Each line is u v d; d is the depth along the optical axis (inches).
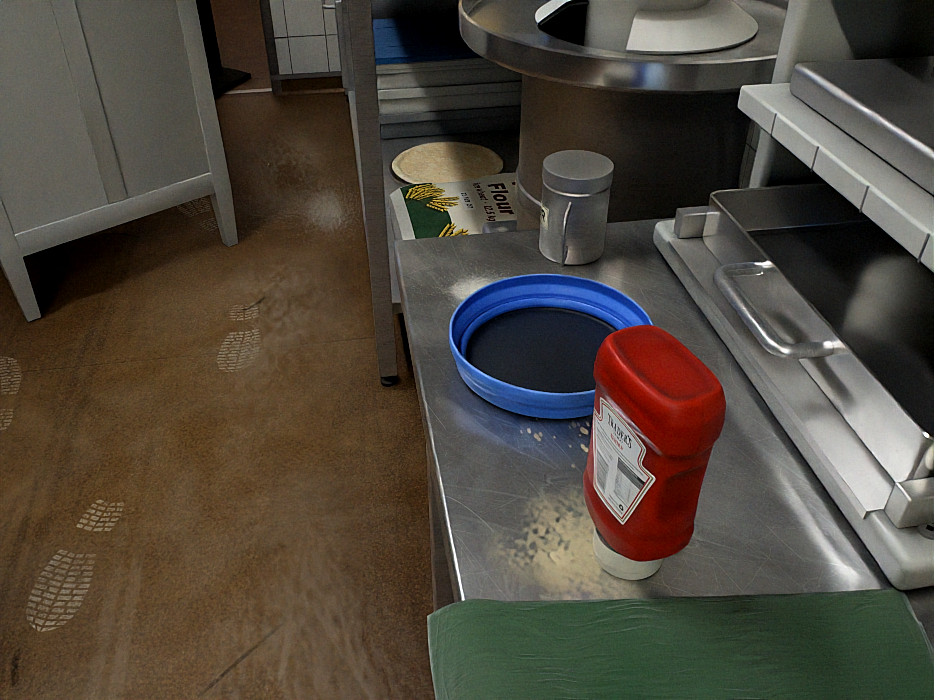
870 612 19.99
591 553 21.66
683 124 40.25
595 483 20.44
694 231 32.87
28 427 67.50
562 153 33.11
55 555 56.77
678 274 32.33
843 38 29.66
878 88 25.36
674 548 19.32
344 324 79.34
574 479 23.87
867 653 19.11
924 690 18.29
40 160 73.51
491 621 19.78
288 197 101.60
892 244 32.30
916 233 20.58
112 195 79.36
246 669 49.74
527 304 30.70
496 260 33.97
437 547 44.92
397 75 91.91
